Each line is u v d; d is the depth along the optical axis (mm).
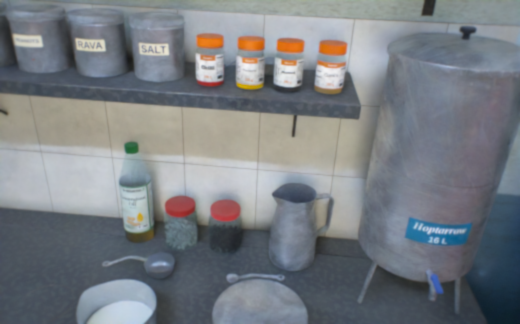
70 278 1054
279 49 836
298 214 1037
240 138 1127
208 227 1256
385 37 977
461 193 793
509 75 688
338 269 1115
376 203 897
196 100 843
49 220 1262
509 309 1291
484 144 749
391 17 964
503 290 1263
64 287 1027
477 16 946
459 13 947
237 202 1217
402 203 840
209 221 1256
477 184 788
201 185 1204
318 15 978
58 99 1132
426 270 876
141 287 929
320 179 1156
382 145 854
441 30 959
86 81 881
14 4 1034
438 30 960
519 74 692
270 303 902
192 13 998
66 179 1243
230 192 1204
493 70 684
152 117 1127
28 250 1141
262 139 1121
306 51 1009
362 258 1161
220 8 994
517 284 1248
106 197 1256
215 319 863
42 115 1158
